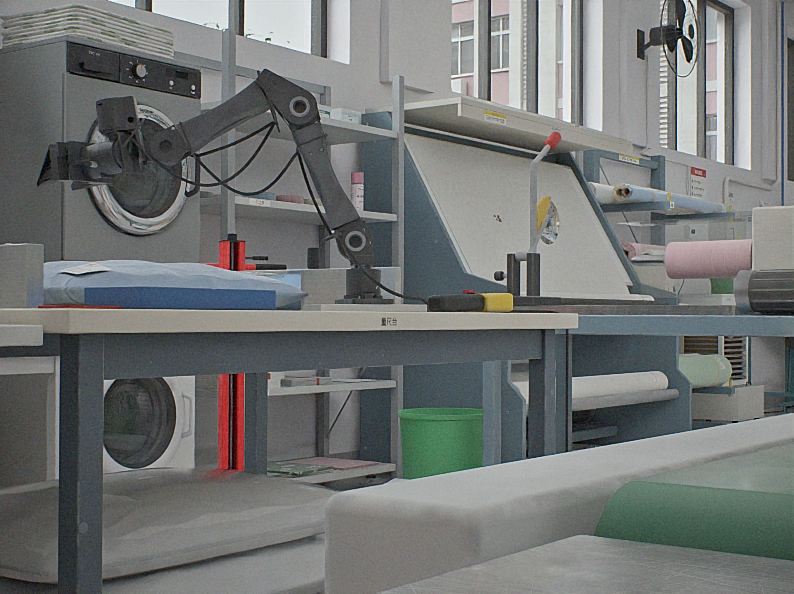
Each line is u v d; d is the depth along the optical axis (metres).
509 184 6.700
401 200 5.648
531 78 7.901
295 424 5.805
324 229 5.896
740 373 9.332
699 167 9.601
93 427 1.534
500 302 2.337
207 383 4.928
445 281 5.797
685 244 3.934
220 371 1.723
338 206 2.244
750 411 9.059
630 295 6.820
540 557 0.327
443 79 6.801
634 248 7.671
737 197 10.223
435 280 5.832
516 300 3.975
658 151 9.007
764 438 0.572
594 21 8.349
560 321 2.417
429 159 6.165
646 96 8.714
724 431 0.606
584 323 3.804
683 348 9.137
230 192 4.762
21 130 4.118
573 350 7.450
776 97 10.800
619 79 8.507
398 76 5.643
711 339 9.011
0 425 4.164
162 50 4.408
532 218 4.004
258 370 1.784
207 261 5.352
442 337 2.158
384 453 6.000
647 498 0.374
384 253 6.017
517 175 6.840
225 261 3.415
